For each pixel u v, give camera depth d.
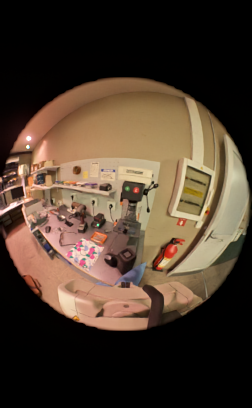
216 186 0.413
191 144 0.383
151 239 0.824
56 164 0.873
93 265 0.386
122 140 0.561
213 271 0.527
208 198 0.400
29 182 1.311
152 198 0.649
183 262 0.655
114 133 0.549
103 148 0.629
